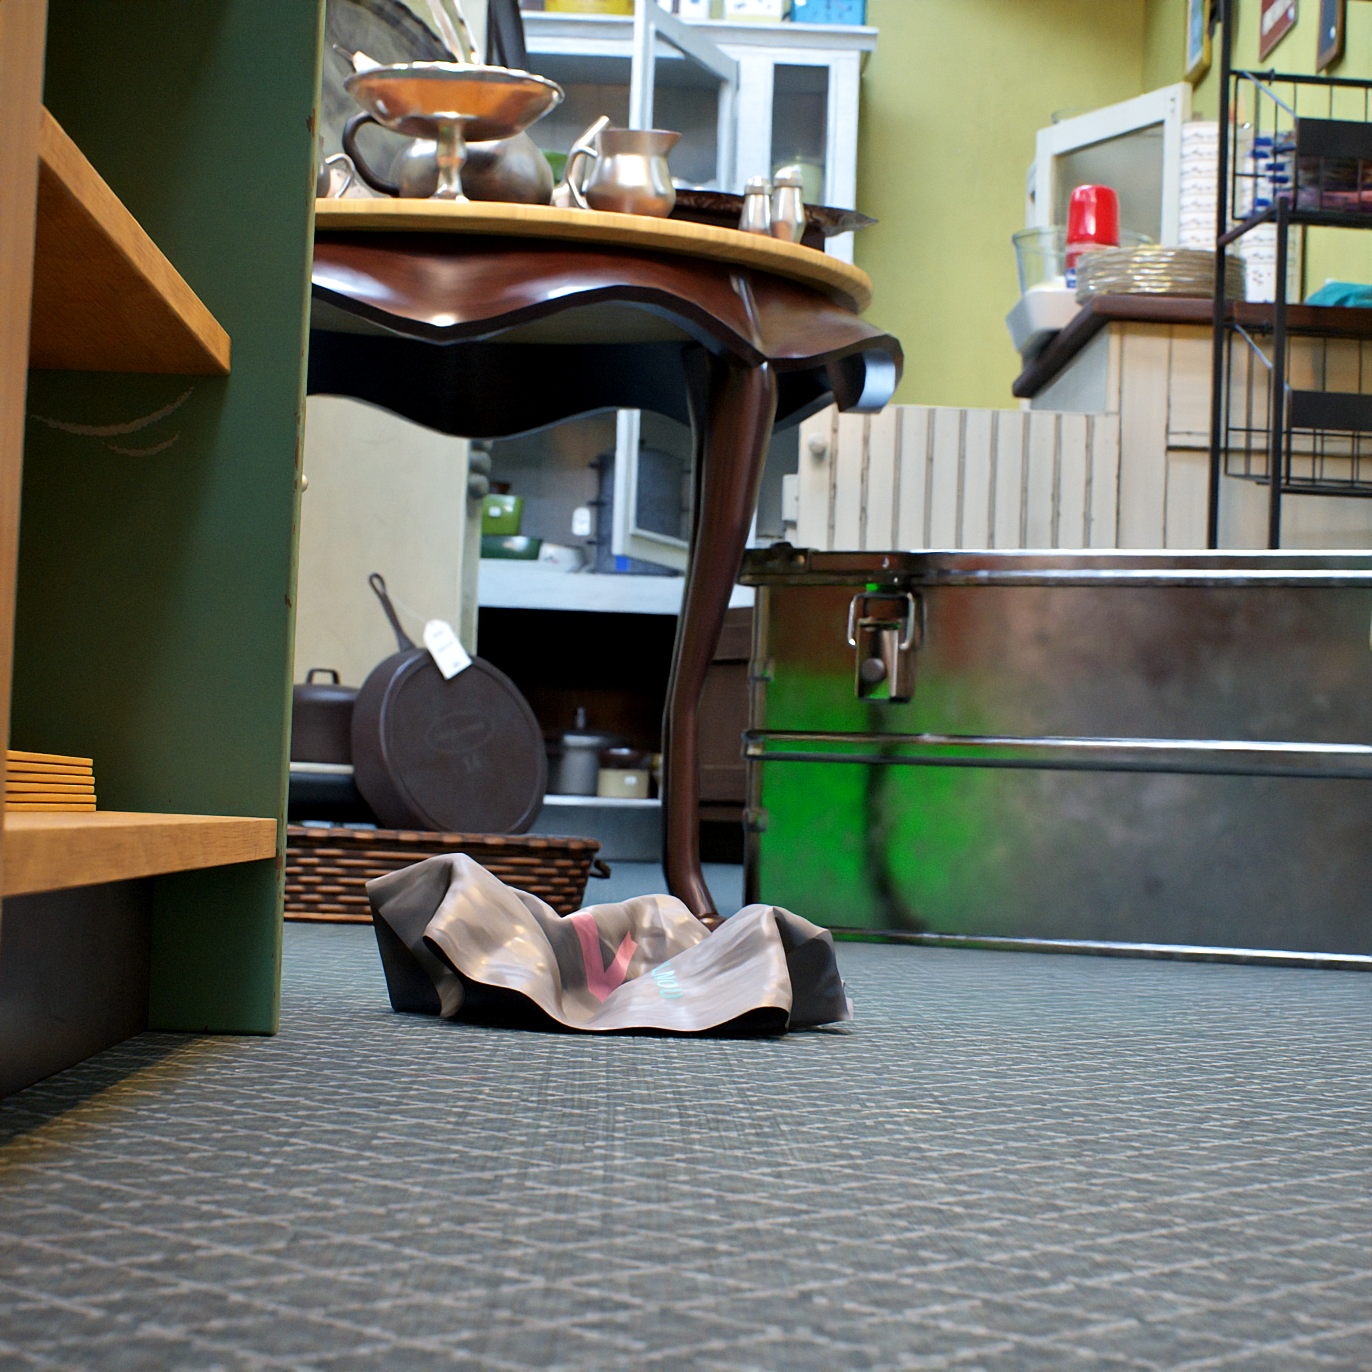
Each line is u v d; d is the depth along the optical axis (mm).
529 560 7314
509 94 2831
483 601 7235
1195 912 2893
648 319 3275
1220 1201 1027
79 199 1119
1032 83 7727
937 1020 1911
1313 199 4020
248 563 1571
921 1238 910
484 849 3014
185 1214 894
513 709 5689
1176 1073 1563
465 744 5594
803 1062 1545
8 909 1182
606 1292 785
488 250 2811
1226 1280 845
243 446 1573
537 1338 712
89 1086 1262
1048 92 7727
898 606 3047
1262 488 4331
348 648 5927
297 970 2167
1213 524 4233
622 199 2941
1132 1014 2046
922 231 7709
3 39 786
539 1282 796
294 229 1577
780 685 3101
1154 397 4324
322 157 2970
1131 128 5451
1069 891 2951
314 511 6017
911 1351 714
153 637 1569
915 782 3030
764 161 7277
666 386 3463
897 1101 1351
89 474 1570
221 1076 1335
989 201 7715
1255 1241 928
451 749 5570
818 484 4308
